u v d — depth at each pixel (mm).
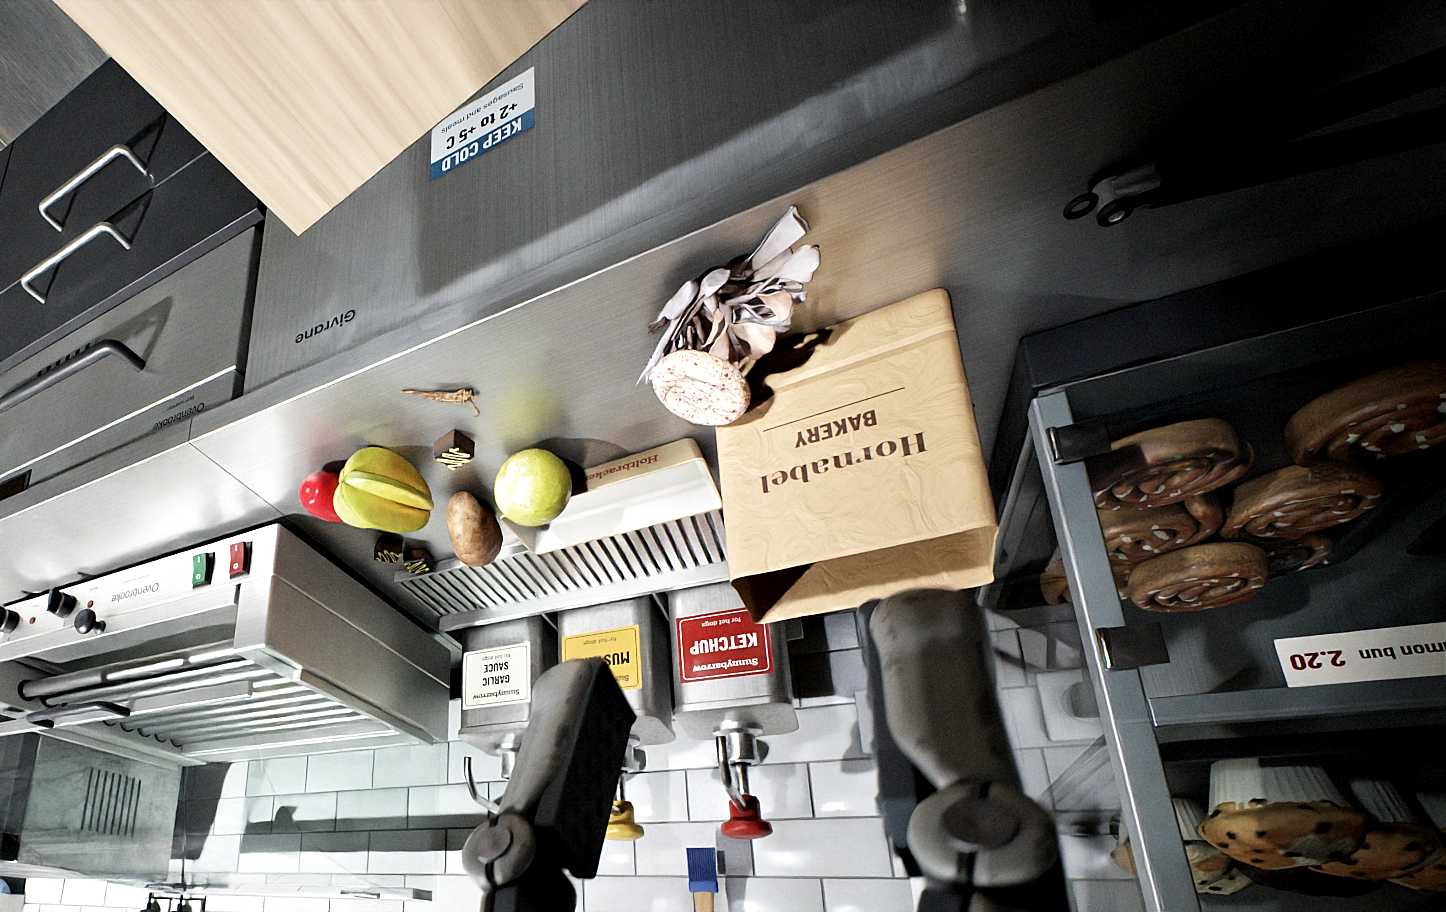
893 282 527
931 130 432
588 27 628
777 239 493
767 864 991
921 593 98
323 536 911
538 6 385
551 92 630
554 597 994
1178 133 423
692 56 560
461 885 1216
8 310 1121
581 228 571
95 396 905
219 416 731
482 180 645
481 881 108
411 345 614
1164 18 383
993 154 440
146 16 399
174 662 949
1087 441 523
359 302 688
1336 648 433
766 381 584
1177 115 414
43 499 873
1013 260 505
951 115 428
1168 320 519
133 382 866
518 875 106
